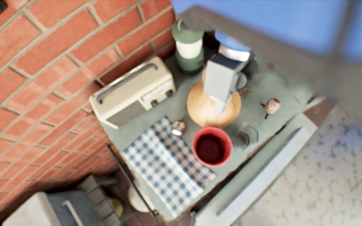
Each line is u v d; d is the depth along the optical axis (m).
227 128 0.599
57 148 0.677
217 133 0.527
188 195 0.545
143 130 0.620
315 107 1.454
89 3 0.361
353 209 0.496
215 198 1.130
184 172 0.545
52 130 0.585
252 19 0.077
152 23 0.521
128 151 0.601
